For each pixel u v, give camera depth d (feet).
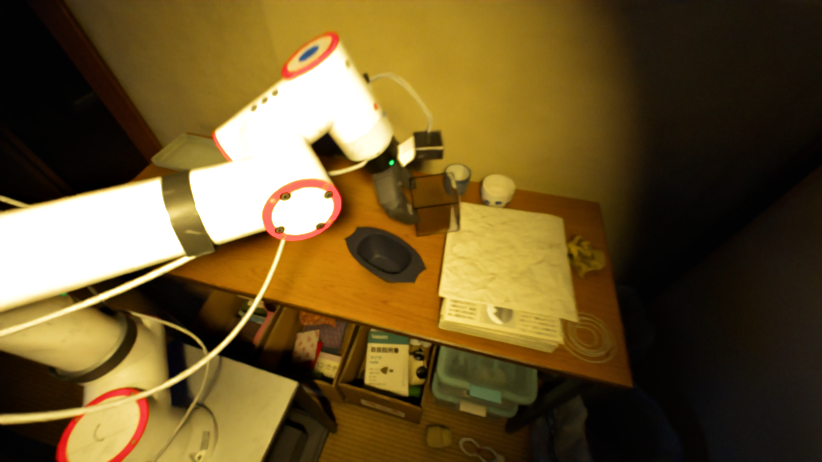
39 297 0.864
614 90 2.367
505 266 2.286
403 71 2.641
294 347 4.253
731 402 2.583
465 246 2.393
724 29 1.968
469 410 3.481
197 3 2.633
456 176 2.993
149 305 4.937
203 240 0.972
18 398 4.113
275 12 2.537
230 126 1.232
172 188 0.930
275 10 2.525
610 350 2.095
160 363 1.963
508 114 2.697
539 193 3.010
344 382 3.616
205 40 2.863
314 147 3.499
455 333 2.156
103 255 0.867
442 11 2.257
